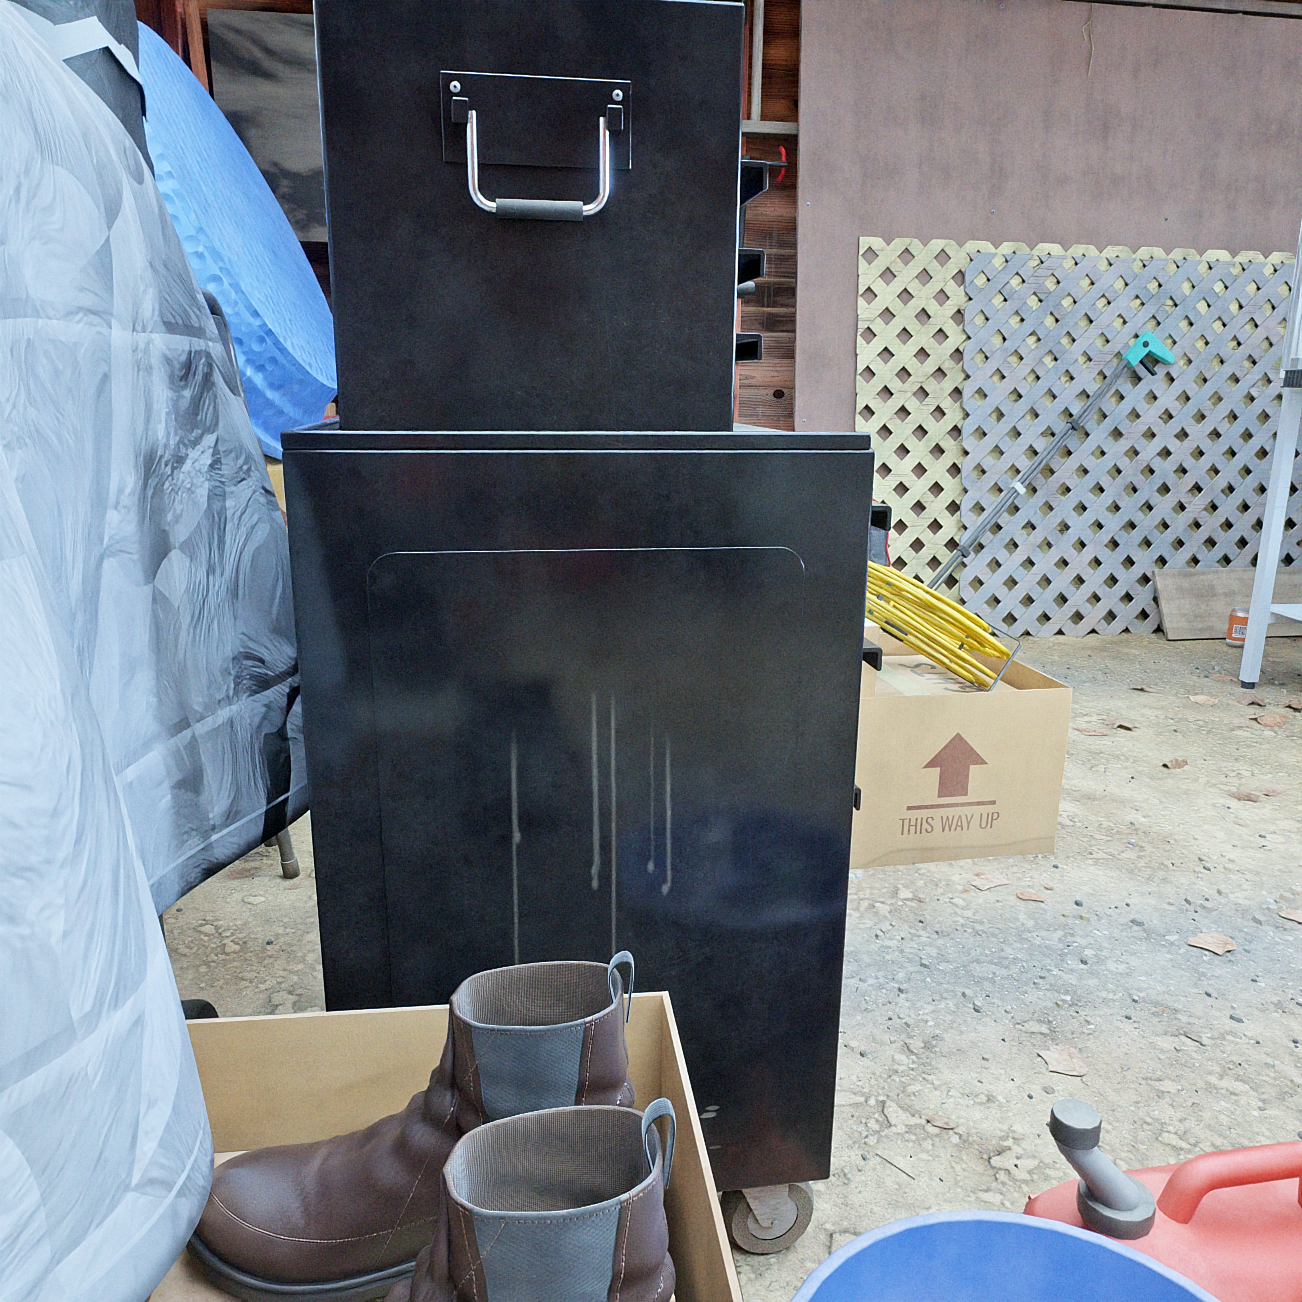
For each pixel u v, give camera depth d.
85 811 0.411
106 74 1.392
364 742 0.746
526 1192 0.478
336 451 0.694
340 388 0.744
